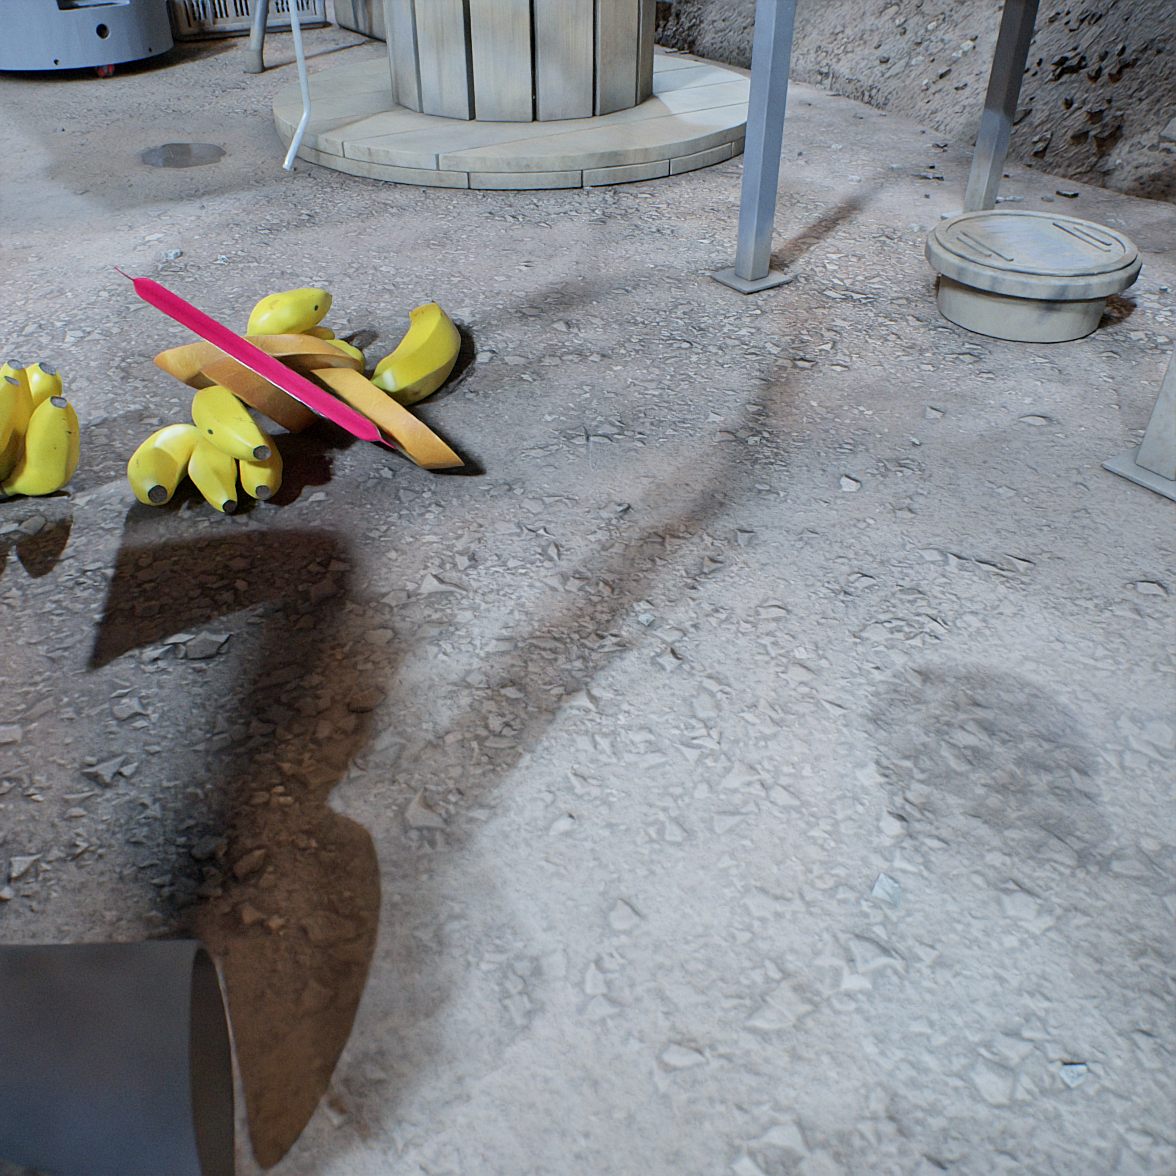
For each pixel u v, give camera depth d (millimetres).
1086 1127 390
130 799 518
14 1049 306
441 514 724
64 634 620
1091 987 435
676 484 755
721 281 1068
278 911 466
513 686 583
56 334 970
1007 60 1123
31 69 1804
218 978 439
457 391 876
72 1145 305
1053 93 1433
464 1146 384
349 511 727
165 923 461
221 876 481
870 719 562
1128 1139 386
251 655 605
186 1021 336
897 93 1661
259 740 551
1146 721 561
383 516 722
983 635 619
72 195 1312
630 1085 403
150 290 653
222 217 1243
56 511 728
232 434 693
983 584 659
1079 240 973
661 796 519
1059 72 1437
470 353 937
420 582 661
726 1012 427
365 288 1059
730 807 513
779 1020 424
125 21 1837
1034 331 943
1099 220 1236
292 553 687
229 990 435
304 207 1274
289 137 1454
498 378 896
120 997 332
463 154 1311
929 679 588
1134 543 695
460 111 1447
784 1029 421
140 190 1329
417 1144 385
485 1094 400
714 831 502
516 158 1306
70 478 763
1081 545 693
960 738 551
